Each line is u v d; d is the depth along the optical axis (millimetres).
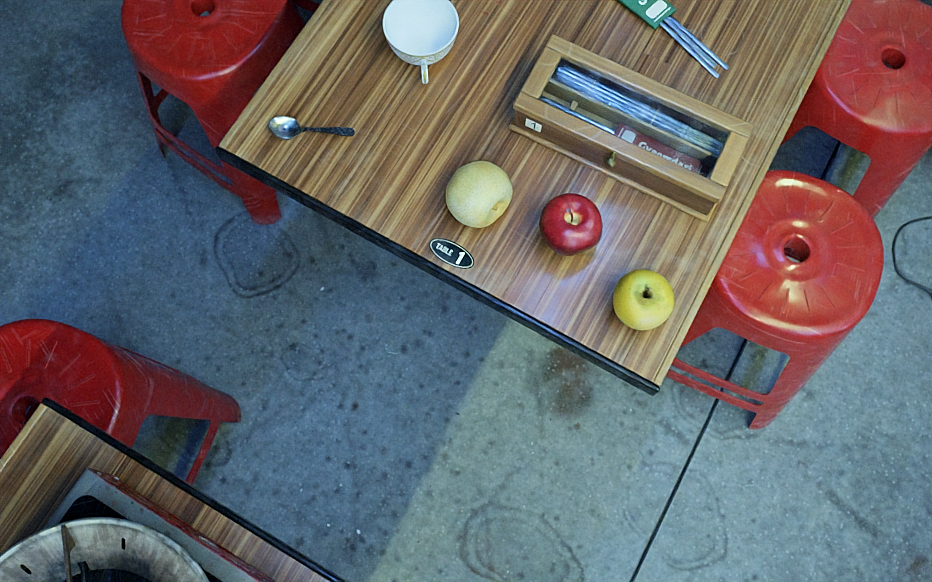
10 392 1296
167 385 1452
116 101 1967
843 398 1770
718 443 1739
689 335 1499
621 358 1030
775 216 1396
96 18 2035
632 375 1024
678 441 1740
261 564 953
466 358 1789
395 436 1738
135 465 985
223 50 1482
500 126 1124
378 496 1701
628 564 1666
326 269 1846
